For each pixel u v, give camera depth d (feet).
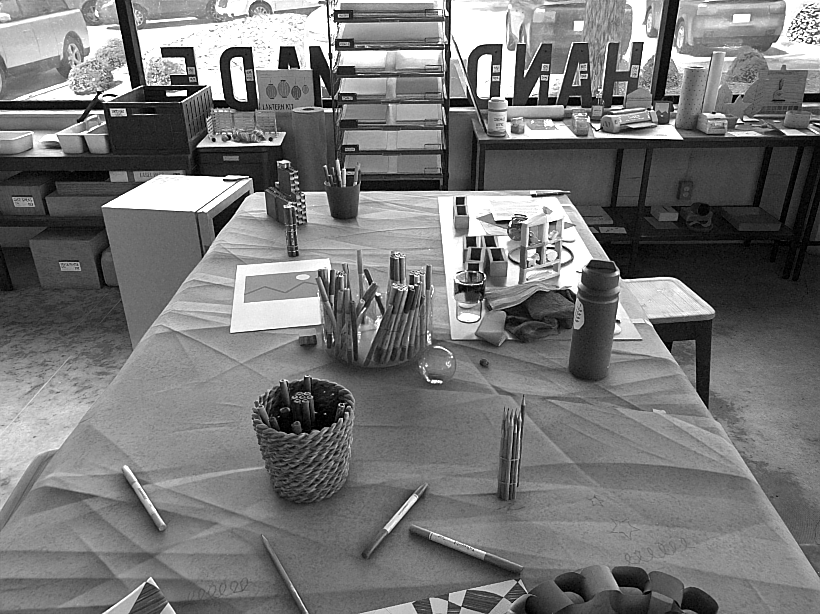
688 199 14.493
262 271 6.617
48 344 11.390
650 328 5.525
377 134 12.905
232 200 9.476
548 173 14.441
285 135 14.161
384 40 11.669
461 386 4.776
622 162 14.315
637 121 12.573
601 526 3.576
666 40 13.405
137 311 9.620
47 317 12.274
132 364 5.100
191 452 4.161
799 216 12.822
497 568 3.335
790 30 47.403
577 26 39.241
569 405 4.440
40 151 12.401
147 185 9.823
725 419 9.307
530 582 3.258
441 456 4.085
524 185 14.565
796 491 8.040
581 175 14.451
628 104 13.412
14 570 3.368
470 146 14.207
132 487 3.856
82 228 13.474
